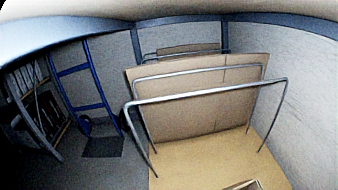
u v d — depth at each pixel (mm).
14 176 426
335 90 174
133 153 849
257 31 519
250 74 465
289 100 405
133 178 675
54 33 108
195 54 679
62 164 724
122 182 648
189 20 724
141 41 840
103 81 954
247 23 576
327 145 194
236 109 589
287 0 129
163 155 614
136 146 904
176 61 400
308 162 270
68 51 777
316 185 189
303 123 327
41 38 87
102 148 888
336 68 159
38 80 695
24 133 571
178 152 620
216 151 589
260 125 638
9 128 539
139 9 291
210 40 883
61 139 983
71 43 751
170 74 417
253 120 710
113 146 905
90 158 806
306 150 295
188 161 566
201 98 512
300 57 308
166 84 450
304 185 253
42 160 717
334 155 151
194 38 867
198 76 445
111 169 731
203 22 809
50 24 97
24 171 538
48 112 760
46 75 828
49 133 721
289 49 354
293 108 383
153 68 405
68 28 137
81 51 801
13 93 381
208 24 819
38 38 82
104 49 828
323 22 139
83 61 844
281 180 354
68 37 140
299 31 275
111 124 1151
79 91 966
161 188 459
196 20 727
